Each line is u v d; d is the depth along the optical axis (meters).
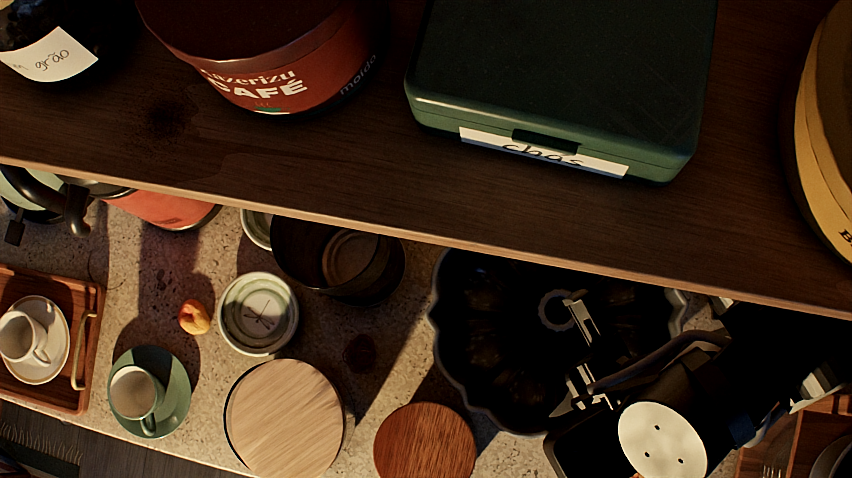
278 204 0.391
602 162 0.352
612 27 0.334
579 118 0.329
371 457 0.897
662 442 0.426
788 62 0.381
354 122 0.394
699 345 0.460
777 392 0.430
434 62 0.338
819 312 0.373
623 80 0.330
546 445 0.489
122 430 0.926
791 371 0.414
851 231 0.327
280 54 0.310
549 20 0.337
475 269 0.903
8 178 0.772
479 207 0.382
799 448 0.689
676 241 0.372
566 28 0.335
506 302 0.902
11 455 1.825
